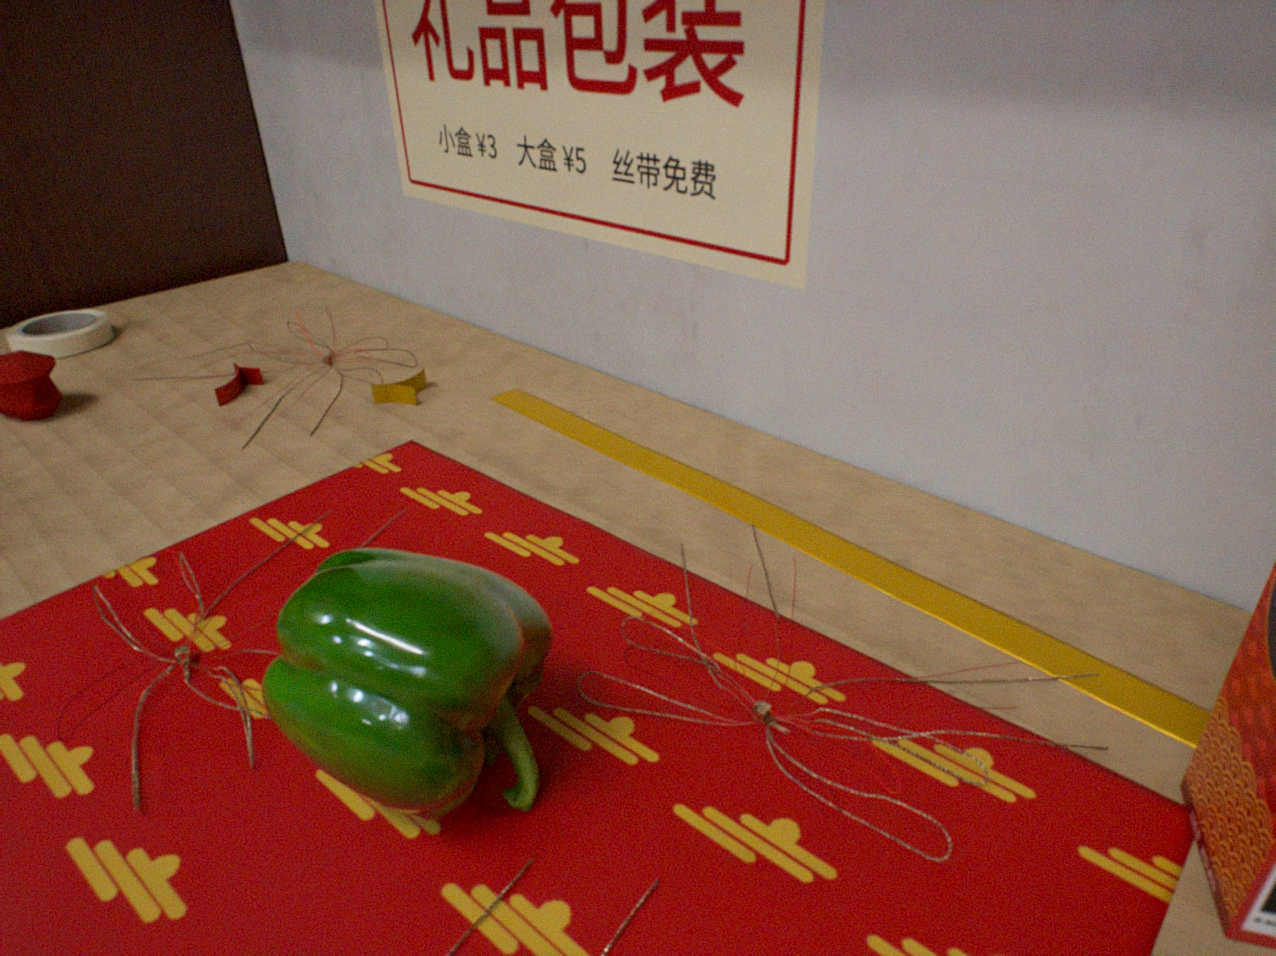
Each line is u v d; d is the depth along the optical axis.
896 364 0.487
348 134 0.798
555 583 0.432
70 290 0.841
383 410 0.614
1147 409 0.403
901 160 0.441
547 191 0.630
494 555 0.454
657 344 0.616
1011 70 0.390
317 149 0.848
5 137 0.767
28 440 0.586
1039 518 0.461
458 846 0.302
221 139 0.893
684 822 0.308
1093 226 0.390
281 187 0.932
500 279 0.718
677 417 0.592
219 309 0.817
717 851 0.297
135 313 0.813
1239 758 0.271
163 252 0.889
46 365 0.605
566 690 0.367
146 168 0.853
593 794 0.319
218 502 0.509
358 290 0.857
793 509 0.487
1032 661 0.374
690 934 0.272
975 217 0.425
